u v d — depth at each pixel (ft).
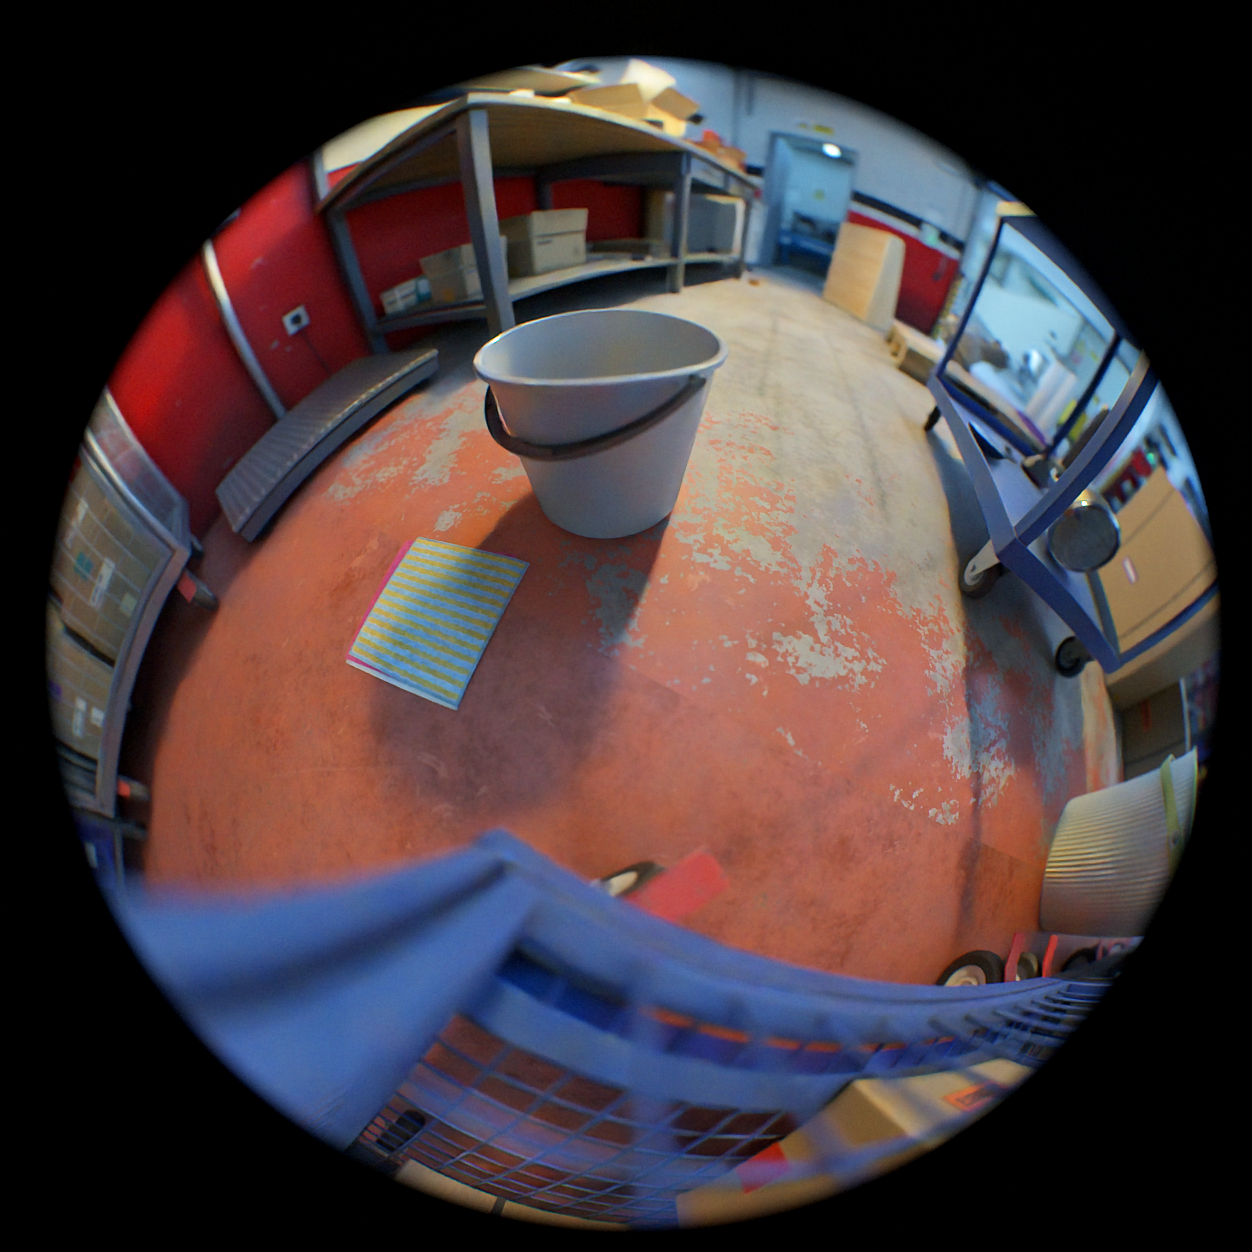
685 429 1.070
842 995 0.354
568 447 0.960
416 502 1.663
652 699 1.245
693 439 1.210
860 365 2.846
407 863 0.968
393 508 1.654
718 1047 0.371
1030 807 0.957
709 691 1.259
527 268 2.299
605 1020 0.391
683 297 3.622
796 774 1.134
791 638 1.347
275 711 1.160
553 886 0.469
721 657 1.312
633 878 0.843
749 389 2.197
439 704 1.220
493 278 1.605
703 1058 0.328
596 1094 0.567
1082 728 1.087
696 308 3.306
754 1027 0.240
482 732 1.185
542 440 1.005
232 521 1.331
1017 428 2.333
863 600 1.431
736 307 3.506
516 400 0.870
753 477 1.732
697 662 1.303
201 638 1.309
